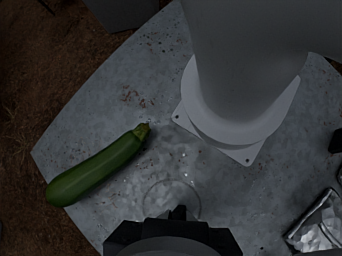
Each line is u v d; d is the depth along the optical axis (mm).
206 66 122
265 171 264
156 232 137
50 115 1281
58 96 1292
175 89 313
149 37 340
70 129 341
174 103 310
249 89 116
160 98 316
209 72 127
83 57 1305
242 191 266
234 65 94
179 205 274
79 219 309
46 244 1127
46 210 1168
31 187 1225
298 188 248
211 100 180
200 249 94
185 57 319
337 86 255
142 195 295
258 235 248
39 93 1346
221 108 178
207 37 84
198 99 223
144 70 330
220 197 272
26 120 1334
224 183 274
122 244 125
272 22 55
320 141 251
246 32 66
